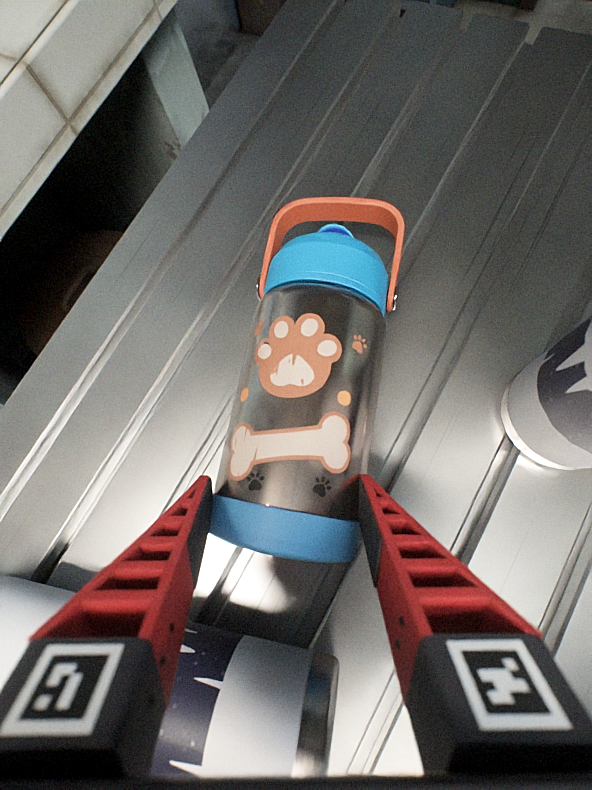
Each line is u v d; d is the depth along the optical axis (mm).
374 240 252
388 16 299
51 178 835
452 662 89
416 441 217
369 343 175
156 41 418
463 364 224
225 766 139
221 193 280
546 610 189
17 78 303
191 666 158
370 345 175
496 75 271
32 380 264
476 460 210
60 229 971
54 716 79
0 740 75
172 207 284
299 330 168
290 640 201
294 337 167
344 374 165
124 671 87
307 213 225
